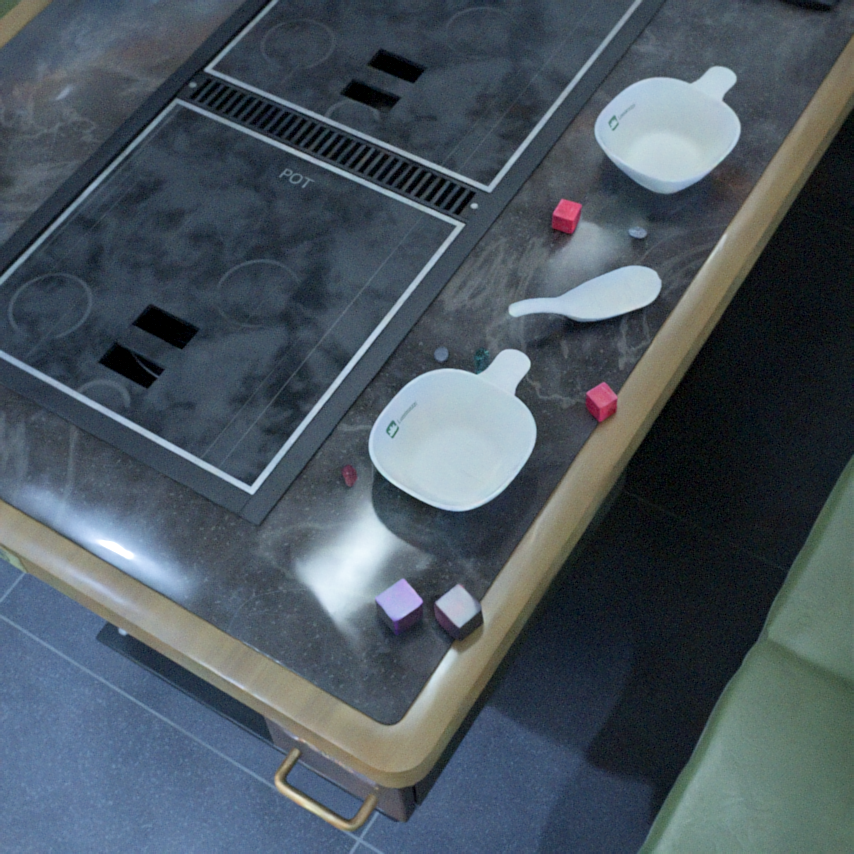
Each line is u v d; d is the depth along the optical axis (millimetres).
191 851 1737
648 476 1998
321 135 1352
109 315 1245
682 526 1952
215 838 1745
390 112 1365
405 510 1122
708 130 1295
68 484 1150
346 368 1202
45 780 1795
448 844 1728
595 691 1827
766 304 2153
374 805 1088
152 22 1450
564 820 1737
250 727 1812
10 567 1966
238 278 1261
